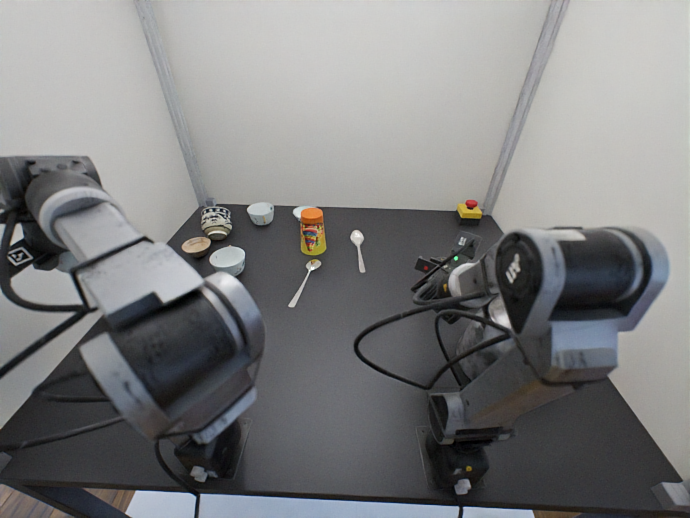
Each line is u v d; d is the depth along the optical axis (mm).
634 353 548
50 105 574
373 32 823
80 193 248
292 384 580
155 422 179
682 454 465
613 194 603
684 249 472
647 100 539
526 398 269
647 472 471
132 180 795
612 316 222
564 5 752
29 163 271
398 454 487
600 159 637
